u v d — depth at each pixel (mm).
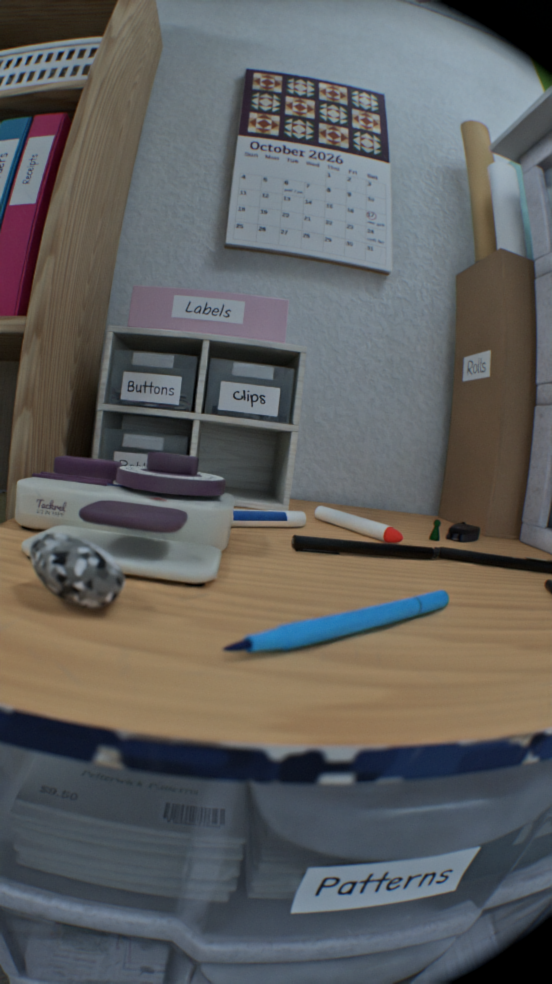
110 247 695
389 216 716
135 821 270
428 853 251
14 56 447
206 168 736
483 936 308
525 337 571
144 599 251
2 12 494
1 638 180
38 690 147
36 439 525
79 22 569
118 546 316
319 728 143
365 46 677
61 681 156
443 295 751
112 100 511
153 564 284
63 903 240
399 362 769
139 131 698
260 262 757
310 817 285
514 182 557
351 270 753
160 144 732
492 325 604
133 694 155
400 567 381
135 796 296
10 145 473
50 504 355
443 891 204
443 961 287
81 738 136
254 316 608
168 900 259
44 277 474
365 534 510
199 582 280
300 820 282
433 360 766
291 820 282
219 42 691
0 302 500
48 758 323
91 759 137
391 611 240
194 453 623
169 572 278
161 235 755
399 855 254
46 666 165
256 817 293
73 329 595
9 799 342
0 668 156
